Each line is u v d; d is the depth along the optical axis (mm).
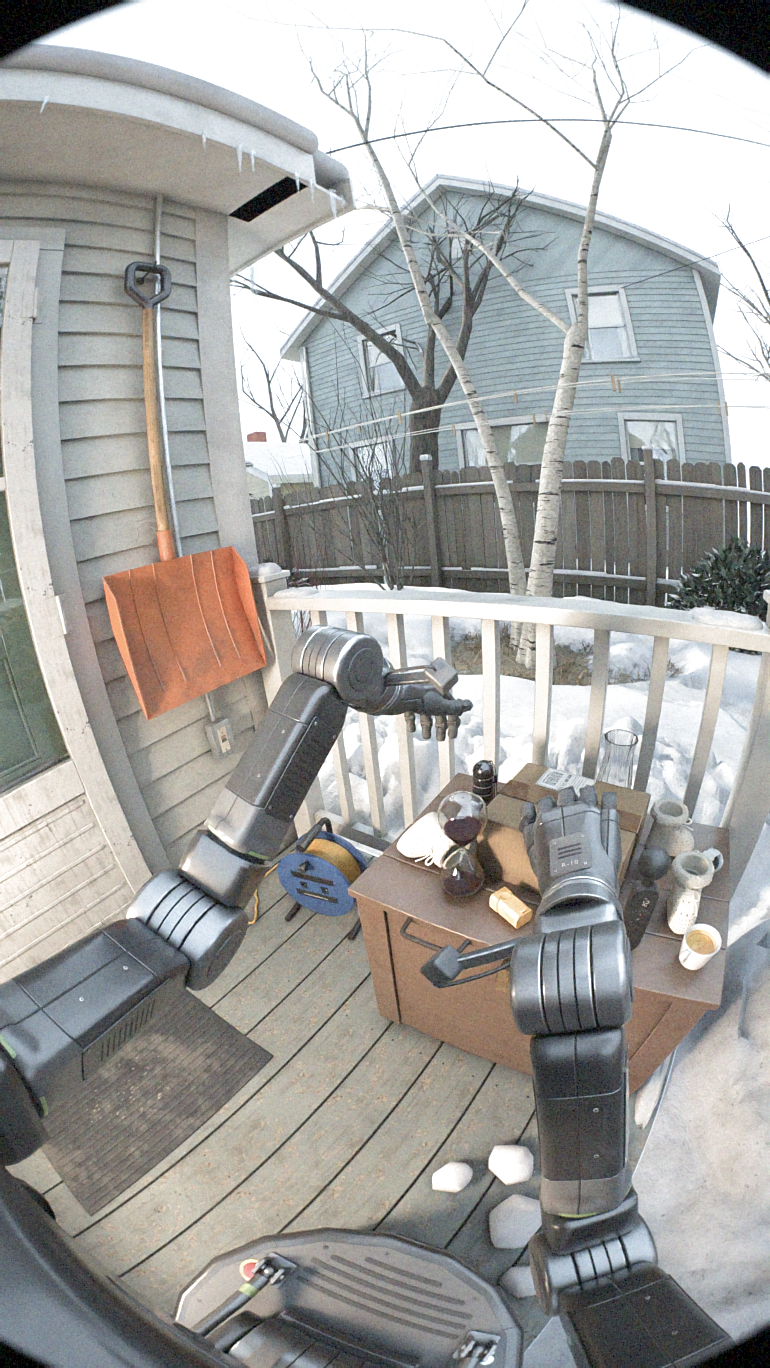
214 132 461
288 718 420
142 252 749
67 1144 548
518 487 4279
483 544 4797
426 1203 511
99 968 252
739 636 639
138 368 910
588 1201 148
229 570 1259
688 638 703
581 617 817
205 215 828
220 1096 767
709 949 483
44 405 724
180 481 1118
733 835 760
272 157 627
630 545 3884
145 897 350
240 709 1448
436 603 992
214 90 335
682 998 457
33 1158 475
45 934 882
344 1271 280
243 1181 565
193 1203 488
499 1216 430
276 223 998
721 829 750
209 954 332
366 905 790
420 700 544
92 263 658
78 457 860
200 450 1142
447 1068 831
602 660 858
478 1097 744
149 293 834
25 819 844
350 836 1548
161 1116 691
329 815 1604
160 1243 369
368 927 819
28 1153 115
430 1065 845
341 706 441
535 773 840
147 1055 855
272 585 1315
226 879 376
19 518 741
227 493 1250
